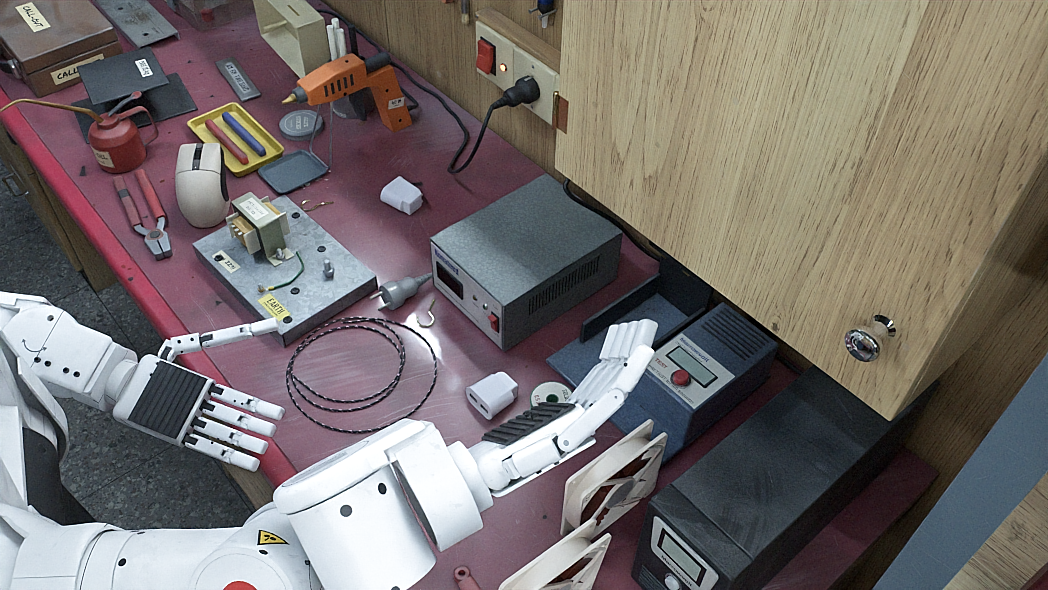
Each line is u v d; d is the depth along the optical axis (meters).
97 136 1.313
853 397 0.898
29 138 1.409
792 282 0.748
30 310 0.938
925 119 0.576
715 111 0.721
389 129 1.437
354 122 1.448
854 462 0.847
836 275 0.705
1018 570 0.634
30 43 1.455
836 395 0.899
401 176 1.362
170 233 1.272
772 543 0.798
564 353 1.125
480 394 1.060
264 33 1.611
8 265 2.384
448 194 1.336
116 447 2.015
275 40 1.598
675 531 0.805
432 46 1.460
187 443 0.955
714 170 0.756
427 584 0.933
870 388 0.737
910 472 1.032
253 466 0.938
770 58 0.650
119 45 1.517
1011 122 0.531
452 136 1.428
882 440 0.879
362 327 1.159
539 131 1.338
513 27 1.241
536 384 1.107
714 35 0.681
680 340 1.060
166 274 1.219
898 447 0.996
